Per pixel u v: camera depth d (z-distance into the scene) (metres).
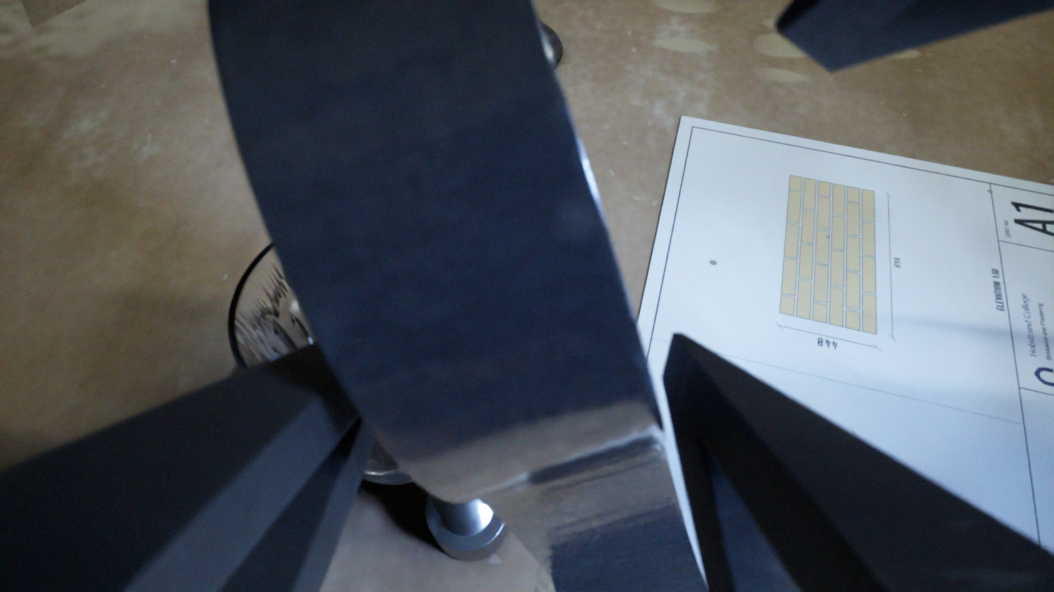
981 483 0.263
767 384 0.087
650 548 0.145
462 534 0.234
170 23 0.430
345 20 0.065
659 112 0.382
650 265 0.322
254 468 0.061
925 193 0.346
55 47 0.418
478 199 0.064
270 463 0.064
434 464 0.080
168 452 0.060
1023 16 0.059
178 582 0.051
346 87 0.064
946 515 0.060
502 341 0.069
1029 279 0.316
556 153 0.063
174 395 0.286
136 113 0.384
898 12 0.061
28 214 0.342
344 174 0.064
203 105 0.387
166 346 0.300
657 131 0.373
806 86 0.394
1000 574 0.052
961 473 0.265
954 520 0.059
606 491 0.119
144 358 0.296
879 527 0.058
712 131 0.372
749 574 0.080
